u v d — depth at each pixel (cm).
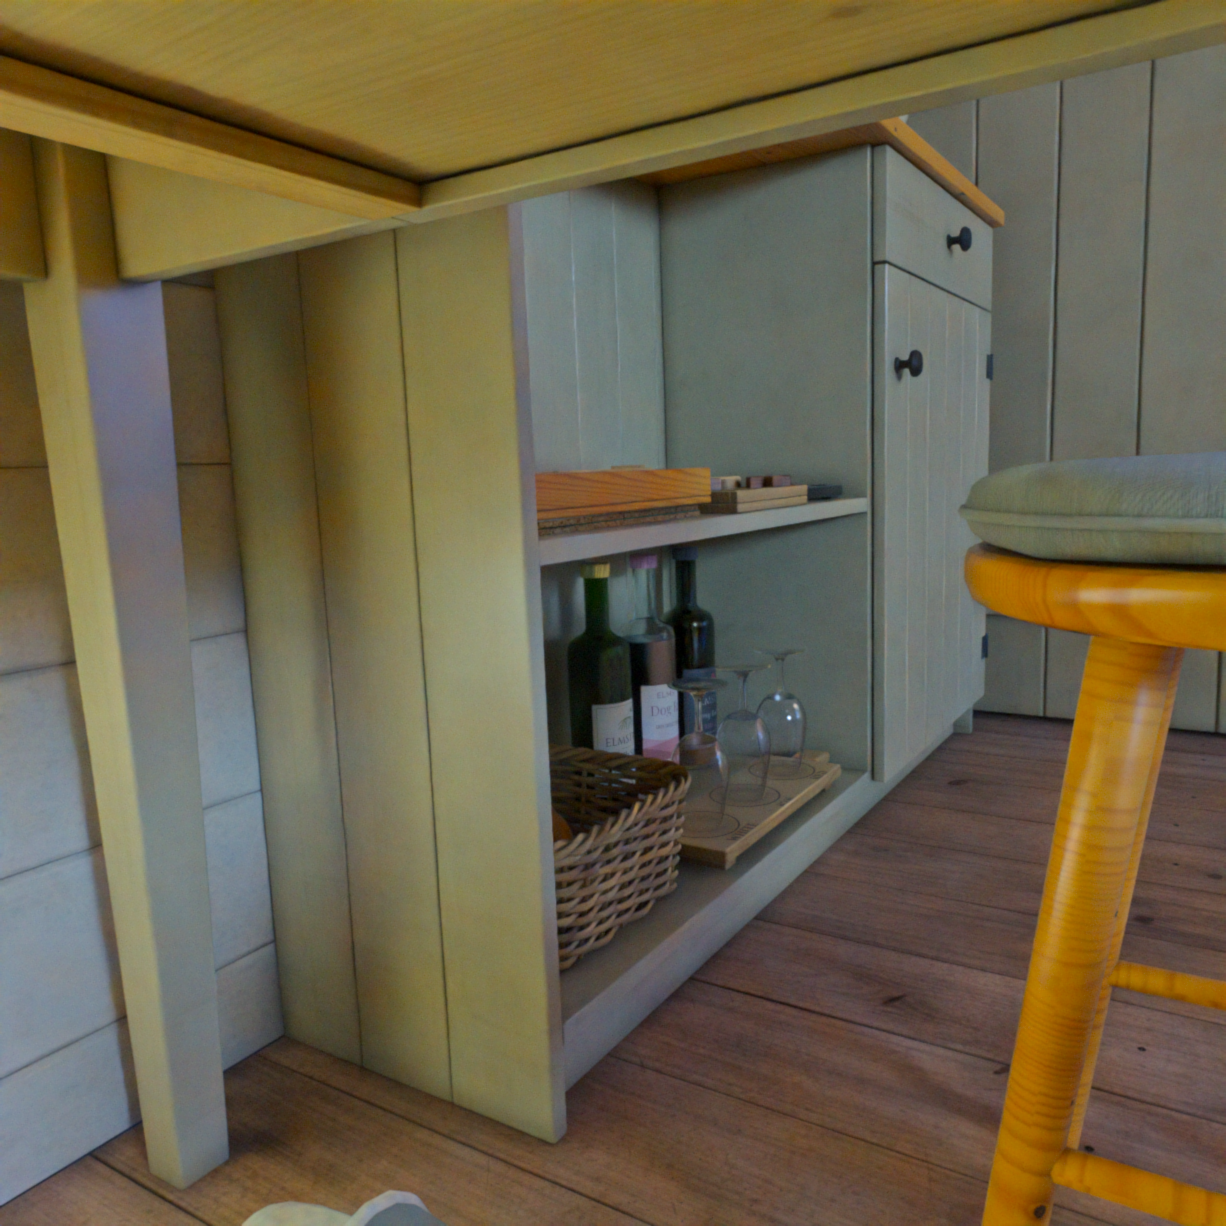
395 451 73.5
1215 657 172.0
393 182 47.9
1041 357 179.7
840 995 94.7
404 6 31.2
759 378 133.5
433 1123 78.3
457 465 70.5
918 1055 84.8
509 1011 75.5
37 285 63.5
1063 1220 66.0
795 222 127.9
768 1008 92.9
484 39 33.7
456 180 48.2
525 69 36.4
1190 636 38.1
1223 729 172.8
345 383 75.2
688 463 141.0
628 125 42.7
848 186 123.7
